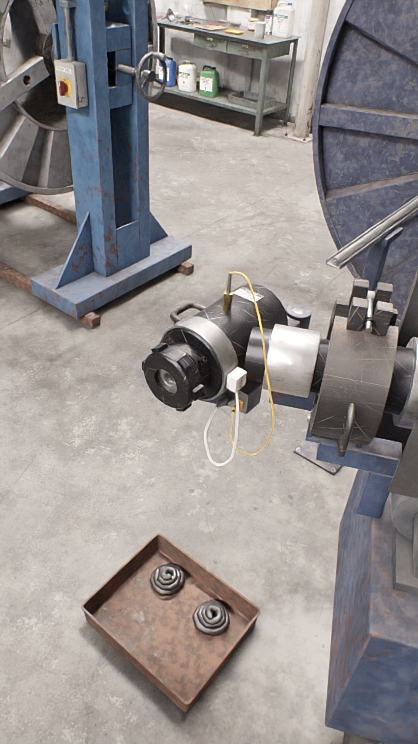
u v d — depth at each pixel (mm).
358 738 1523
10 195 4182
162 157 5257
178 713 1649
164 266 3465
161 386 1199
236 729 1624
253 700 1686
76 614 1863
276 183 4891
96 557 2027
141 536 2103
